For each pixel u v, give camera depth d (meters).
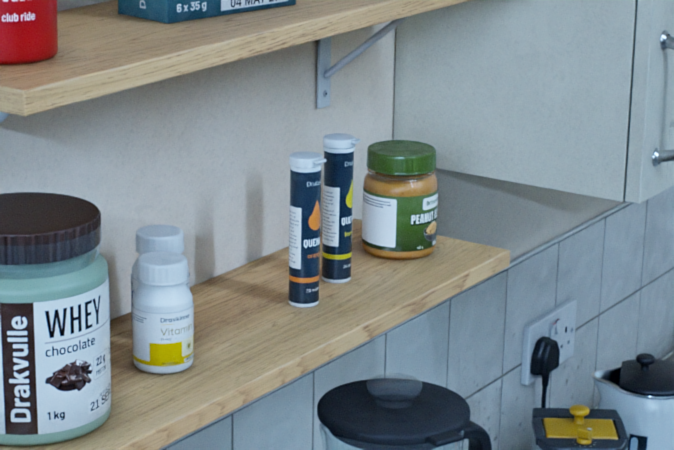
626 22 1.841
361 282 1.775
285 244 1.890
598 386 2.218
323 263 1.772
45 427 1.365
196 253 1.758
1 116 1.322
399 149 1.841
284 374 1.555
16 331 1.338
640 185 1.877
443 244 1.903
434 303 1.766
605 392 2.207
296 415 1.953
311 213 1.672
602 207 2.582
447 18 1.960
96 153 1.602
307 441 1.983
